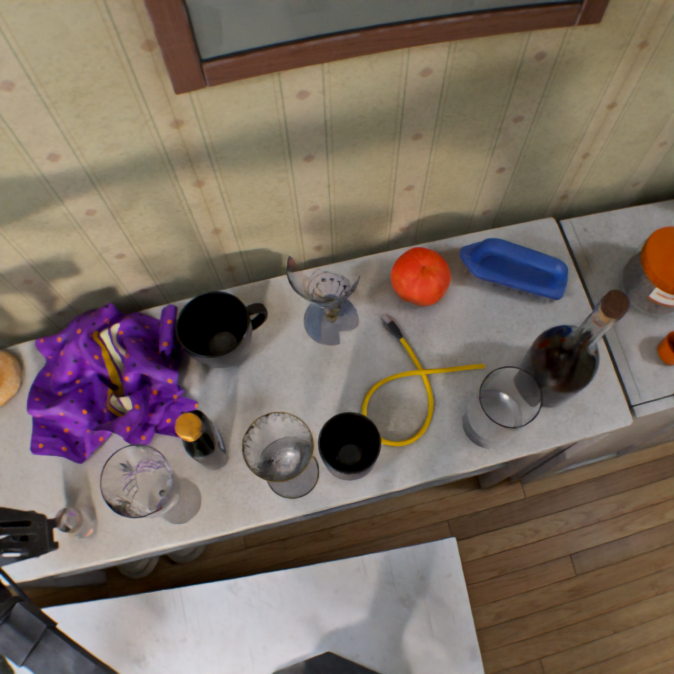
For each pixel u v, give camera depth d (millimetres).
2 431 899
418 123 725
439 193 888
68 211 704
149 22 493
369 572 943
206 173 715
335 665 899
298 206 832
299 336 942
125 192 704
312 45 540
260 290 960
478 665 909
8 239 716
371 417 912
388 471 893
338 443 888
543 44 636
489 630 1596
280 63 551
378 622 925
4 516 638
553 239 990
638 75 718
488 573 1633
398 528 1661
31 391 882
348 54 561
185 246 849
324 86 629
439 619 927
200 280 949
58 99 543
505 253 890
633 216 1027
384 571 944
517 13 554
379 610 929
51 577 1286
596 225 1021
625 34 642
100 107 570
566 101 743
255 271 969
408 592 936
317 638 918
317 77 614
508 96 712
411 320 951
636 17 618
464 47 619
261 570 1629
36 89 523
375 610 929
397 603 932
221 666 905
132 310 978
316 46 542
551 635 1592
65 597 1600
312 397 919
